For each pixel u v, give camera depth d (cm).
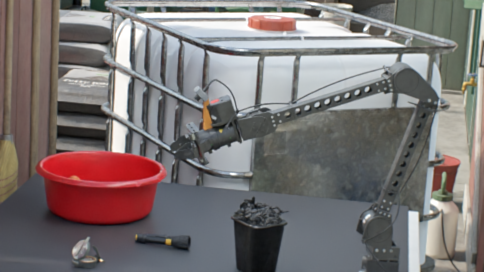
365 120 470.1
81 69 659.2
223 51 445.2
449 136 887.7
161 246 363.0
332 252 367.6
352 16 557.5
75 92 608.3
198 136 327.5
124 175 406.8
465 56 1037.2
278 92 456.0
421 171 485.8
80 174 405.8
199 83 464.9
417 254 371.9
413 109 479.2
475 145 596.3
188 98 467.7
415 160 483.6
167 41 488.5
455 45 485.3
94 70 658.5
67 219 380.4
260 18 512.2
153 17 531.4
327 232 386.3
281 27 508.3
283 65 458.9
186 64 477.8
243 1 577.8
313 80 462.3
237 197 417.7
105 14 693.9
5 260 342.9
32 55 449.3
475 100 795.1
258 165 454.0
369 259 338.7
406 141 334.6
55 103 476.7
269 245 342.7
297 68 454.7
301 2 587.9
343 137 467.4
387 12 1335.0
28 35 464.7
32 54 449.3
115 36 537.0
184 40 468.5
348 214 406.6
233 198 416.2
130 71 515.6
